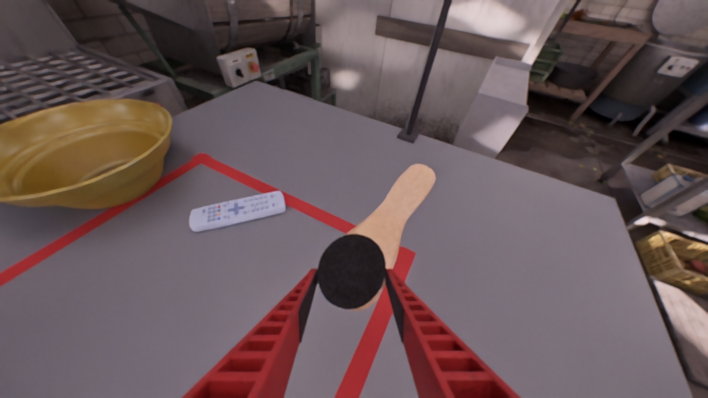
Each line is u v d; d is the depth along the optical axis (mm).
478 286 418
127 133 542
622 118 2545
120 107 529
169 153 606
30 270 382
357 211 517
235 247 436
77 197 371
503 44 1451
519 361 343
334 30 1894
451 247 470
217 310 361
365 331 356
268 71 1308
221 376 68
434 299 396
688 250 1404
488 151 1152
